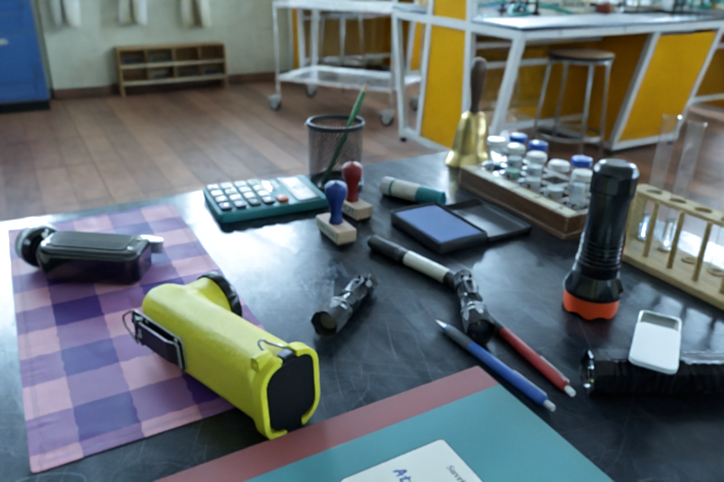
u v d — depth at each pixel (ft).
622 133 12.341
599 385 1.601
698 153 12.824
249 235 2.503
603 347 1.840
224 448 1.443
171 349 1.602
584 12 11.958
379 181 3.109
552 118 12.305
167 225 2.570
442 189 3.022
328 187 2.389
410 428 1.411
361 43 17.643
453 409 1.472
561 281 2.203
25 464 1.388
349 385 1.659
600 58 10.139
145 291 2.077
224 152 12.287
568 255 2.392
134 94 16.824
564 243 2.490
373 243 2.367
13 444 1.442
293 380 1.441
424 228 2.485
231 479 1.267
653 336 1.636
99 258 2.051
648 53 11.325
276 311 1.987
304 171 11.342
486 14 11.218
